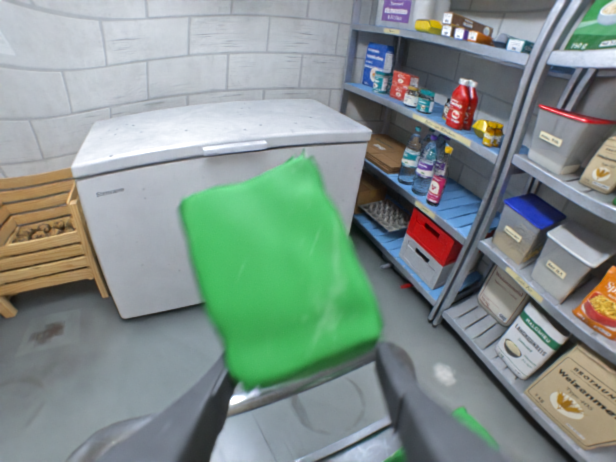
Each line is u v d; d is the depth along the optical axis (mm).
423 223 1571
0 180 1259
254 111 1457
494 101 1428
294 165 125
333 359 115
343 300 109
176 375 1220
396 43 1904
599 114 1003
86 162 913
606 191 798
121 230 1122
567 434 940
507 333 1196
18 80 1121
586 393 864
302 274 109
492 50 948
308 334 106
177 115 1356
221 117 1346
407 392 90
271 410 1157
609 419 830
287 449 1021
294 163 125
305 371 113
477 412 1162
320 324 106
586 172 837
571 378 896
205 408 82
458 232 1333
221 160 1164
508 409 1165
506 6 1207
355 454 335
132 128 1198
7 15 1025
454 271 1386
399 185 1643
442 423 71
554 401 958
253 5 1412
